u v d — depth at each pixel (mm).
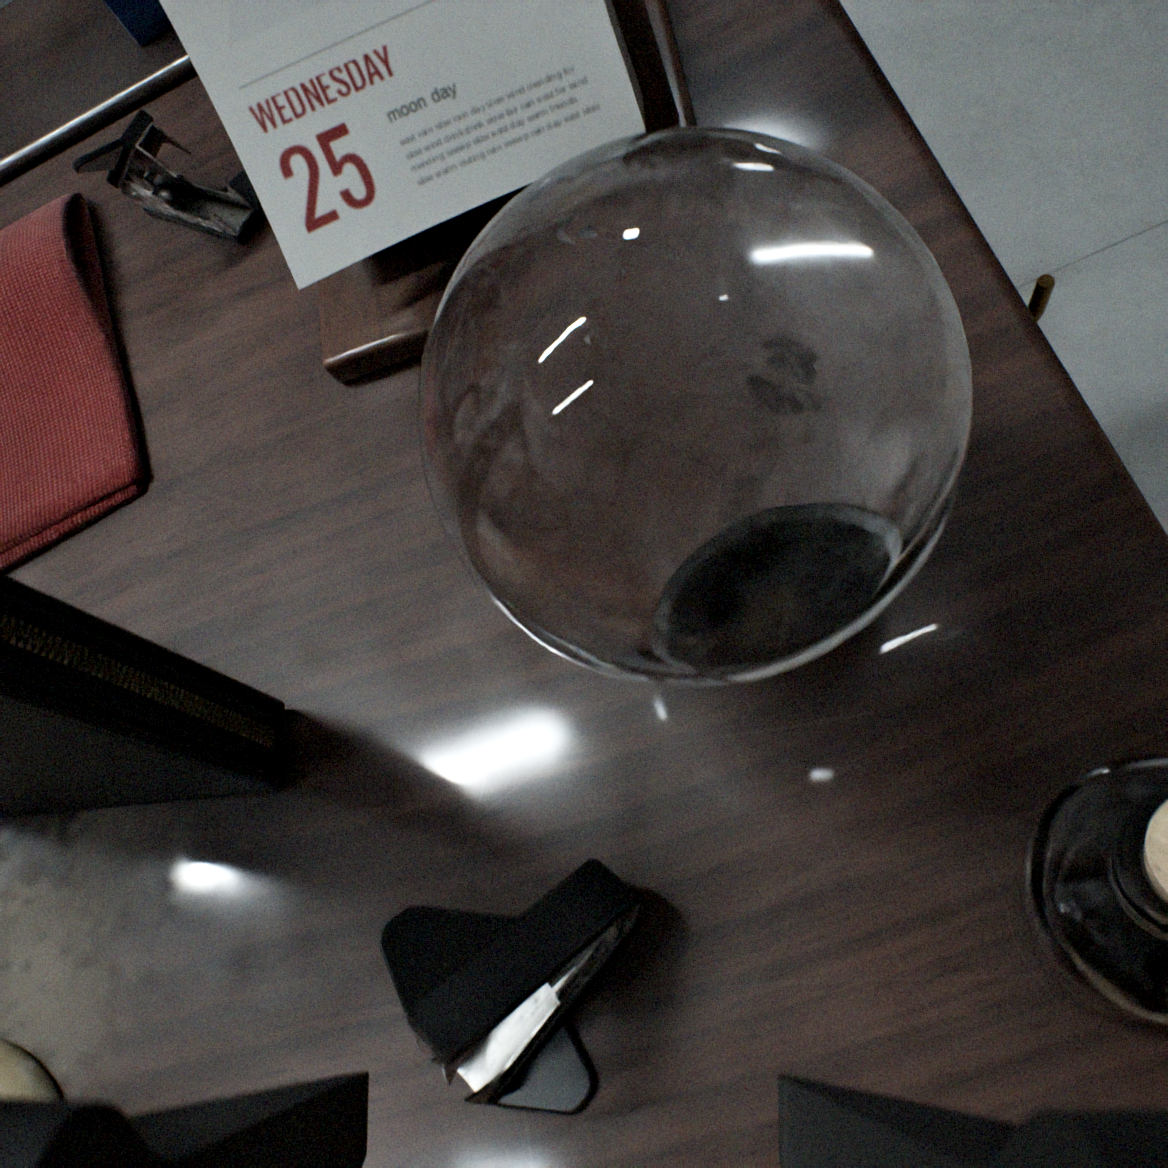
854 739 249
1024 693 240
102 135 435
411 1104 254
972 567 254
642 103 301
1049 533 250
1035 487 255
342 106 285
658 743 264
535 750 275
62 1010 295
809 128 315
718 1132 229
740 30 338
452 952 219
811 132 314
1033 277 1145
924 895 232
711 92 333
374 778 288
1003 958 223
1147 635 235
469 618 296
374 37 275
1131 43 1205
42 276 386
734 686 263
